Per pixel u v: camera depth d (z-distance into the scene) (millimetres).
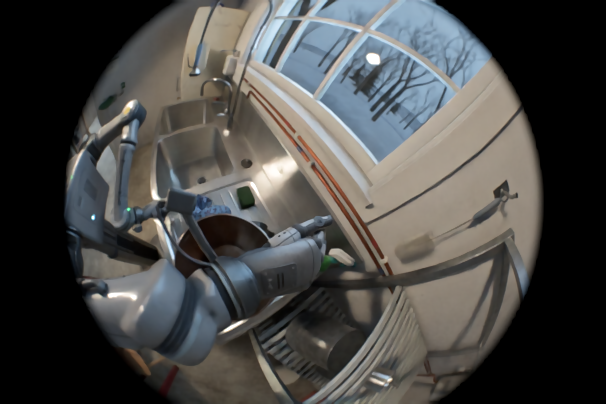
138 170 877
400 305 292
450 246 219
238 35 435
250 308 86
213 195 552
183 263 232
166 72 494
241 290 86
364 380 119
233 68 625
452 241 213
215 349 604
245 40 441
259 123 618
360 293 550
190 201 83
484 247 109
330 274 673
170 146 578
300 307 592
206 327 51
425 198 259
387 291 427
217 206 488
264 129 605
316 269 156
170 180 673
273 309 443
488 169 98
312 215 574
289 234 156
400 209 322
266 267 121
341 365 252
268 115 579
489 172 97
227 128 746
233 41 472
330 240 547
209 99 817
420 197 269
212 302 66
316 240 166
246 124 721
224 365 520
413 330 262
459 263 164
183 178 739
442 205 225
